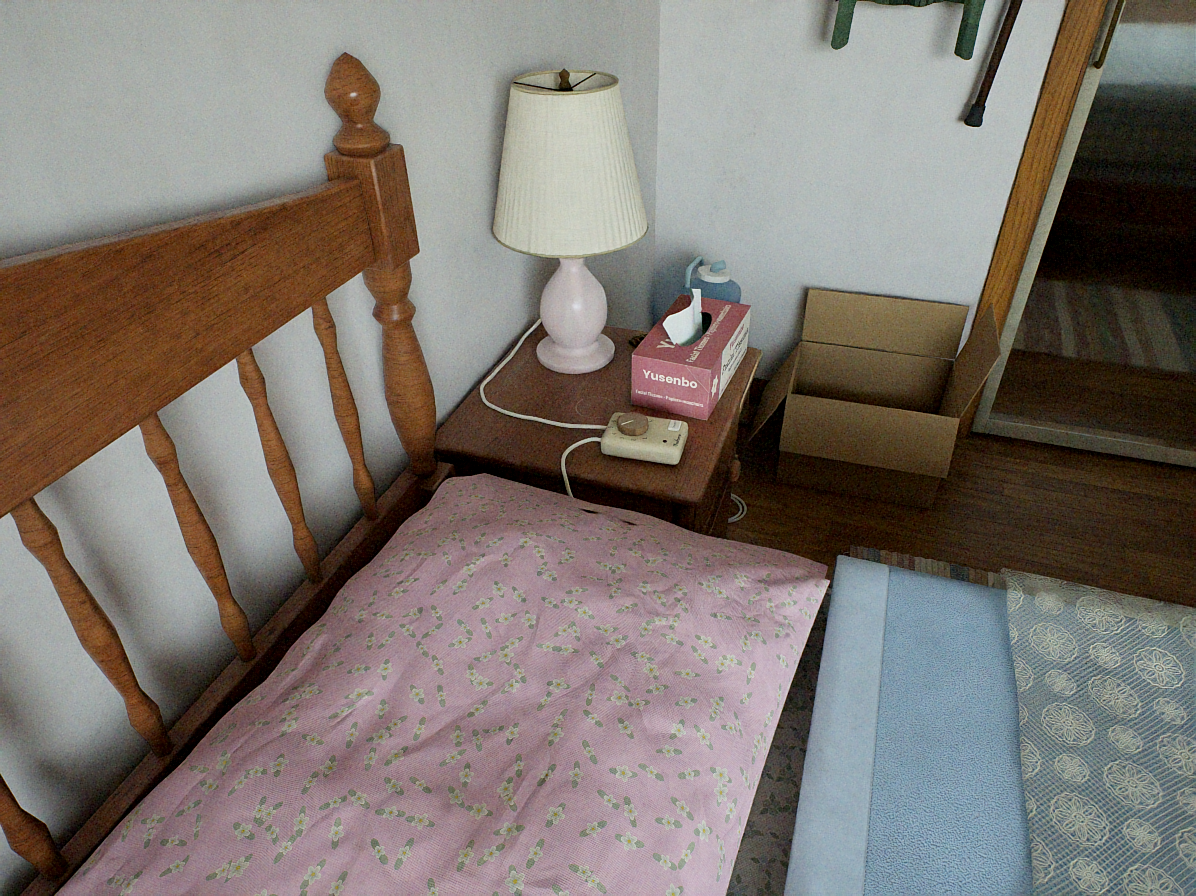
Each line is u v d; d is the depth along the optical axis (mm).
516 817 535
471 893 499
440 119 1028
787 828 674
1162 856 608
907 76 1721
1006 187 1777
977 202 1814
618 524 832
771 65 1800
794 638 727
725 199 2007
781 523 1883
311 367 873
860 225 1930
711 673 658
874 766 671
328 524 958
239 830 540
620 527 826
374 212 812
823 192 1916
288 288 724
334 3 804
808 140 1862
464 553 751
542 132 1025
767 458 2093
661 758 581
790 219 1980
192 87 662
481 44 1091
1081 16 1553
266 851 526
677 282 2182
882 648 773
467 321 1200
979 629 790
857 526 1869
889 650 771
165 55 633
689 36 1824
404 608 697
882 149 1819
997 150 1742
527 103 1022
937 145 1776
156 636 735
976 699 724
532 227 1079
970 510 1908
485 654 664
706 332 1181
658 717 608
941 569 1741
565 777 563
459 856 516
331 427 928
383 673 641
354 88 754
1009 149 1734
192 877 530
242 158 727
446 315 1136
